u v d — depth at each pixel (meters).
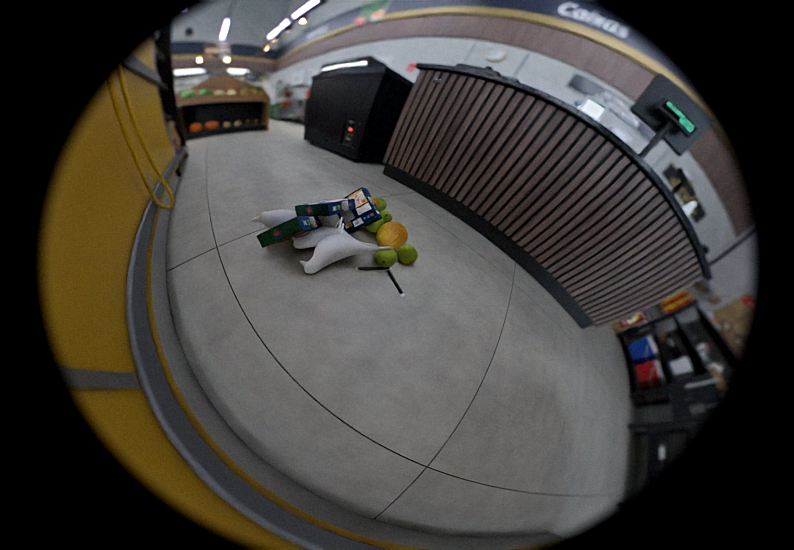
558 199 0.507
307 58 1.705
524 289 0.690
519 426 0.231
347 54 1.421
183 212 0.313
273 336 0.257
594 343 0.640
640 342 0.614
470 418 0.244
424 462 0.152
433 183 0.872
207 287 0.246
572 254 0.571
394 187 0.958
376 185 0.894
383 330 0.355
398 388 0.270
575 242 0.537
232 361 0.186
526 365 0.390
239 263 0.321
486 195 0.729
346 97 0.727
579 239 0.517
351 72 0.549
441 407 0.257
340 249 0.382
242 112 1.181
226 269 0.295
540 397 0.308
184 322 0.173
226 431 0.084
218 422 0.088
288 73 2.350
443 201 0.947
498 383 0.327
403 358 0.322
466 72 0.340
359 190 0.450
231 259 0.316
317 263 0.371
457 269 0.598
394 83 0.599
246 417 0.128
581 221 0.486
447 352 0.361
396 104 0.780
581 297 0.607
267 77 2.853
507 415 0.257
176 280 0.207
